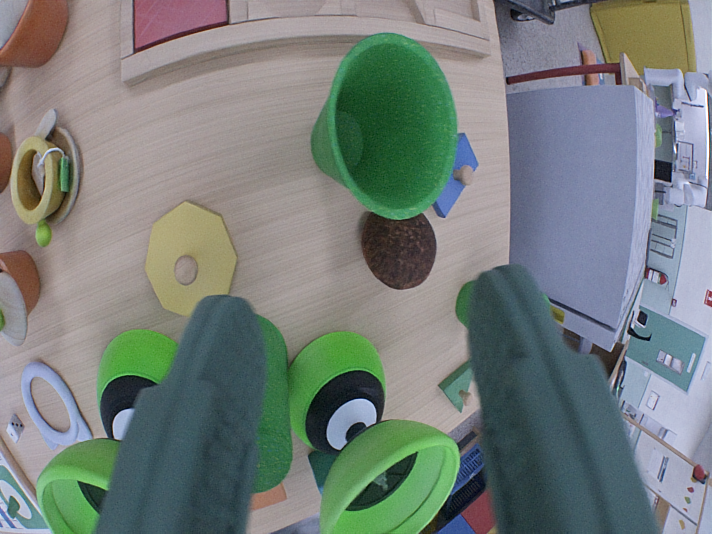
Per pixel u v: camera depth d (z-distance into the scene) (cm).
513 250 63.2
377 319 28.3
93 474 6.8
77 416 15.4
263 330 21.7
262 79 18.7
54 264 13.5
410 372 32.2
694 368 183.2
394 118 18.6
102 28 11.5
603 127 33.0
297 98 20.2
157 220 16.6
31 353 12.7
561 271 50.5
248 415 5.8
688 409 185.7
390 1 20.7
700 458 124.3
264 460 14.0
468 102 27.5
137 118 15.1
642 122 29.7
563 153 43.0
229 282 19.9
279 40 17.2
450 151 15.1
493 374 5.0
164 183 17.2
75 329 15.2
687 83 58.4
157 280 17.3
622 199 33.1
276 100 19.6
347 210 24.3
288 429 15.8
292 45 18.7
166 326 19.3
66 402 14.4
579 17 153.0
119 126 14.5
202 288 19.0
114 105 13.9
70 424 15.5
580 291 46.5
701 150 297.0
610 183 34.8
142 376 15.7
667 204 90.3
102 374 14.8
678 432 199.6
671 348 233.4
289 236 22.5
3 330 7.7
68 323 14.8
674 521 58.2
